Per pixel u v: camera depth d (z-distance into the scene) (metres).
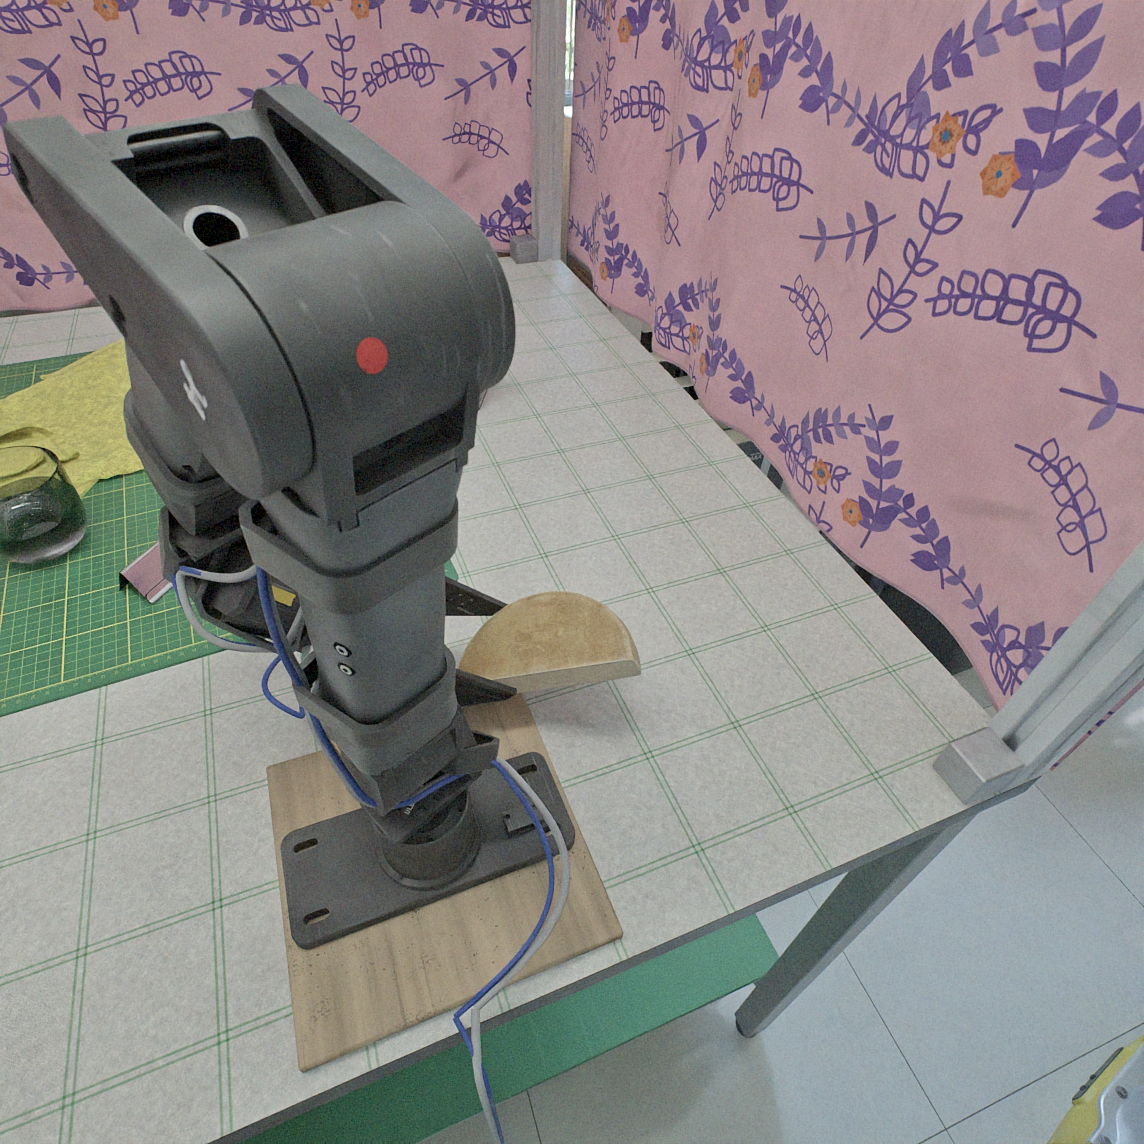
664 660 0.608
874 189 0.576
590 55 0.994
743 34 0.687
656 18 0.822
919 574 0.653
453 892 0.453
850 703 0.583
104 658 0.583
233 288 0.162
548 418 0.864
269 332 0.163
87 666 0.576
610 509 0.747
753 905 0.470
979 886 1.355
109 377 0.828
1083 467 0.482
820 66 0.603
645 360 0.975
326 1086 0.388
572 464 0.800
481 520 0.727
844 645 0.627
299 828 0.472
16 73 0.857
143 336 0.189
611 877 0.475
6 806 0.493
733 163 0.732
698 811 0.511
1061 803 1.485
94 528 0.693
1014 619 0.558
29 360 0.920
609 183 0.992
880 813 0.514
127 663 0.580
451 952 0.430
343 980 0.417
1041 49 0.435
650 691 0.584
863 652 0.622
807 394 0.720
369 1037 0.397
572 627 0.513
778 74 0.638
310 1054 0.391
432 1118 0.891
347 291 0.174
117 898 0.453
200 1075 0.389
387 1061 0.397
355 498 0.207
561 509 0.744
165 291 0.157
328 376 0.173
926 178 0.521
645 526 0.729
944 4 0.482
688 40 0.750
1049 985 1.237
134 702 0.557
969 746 0.516
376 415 0.190
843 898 0.764
